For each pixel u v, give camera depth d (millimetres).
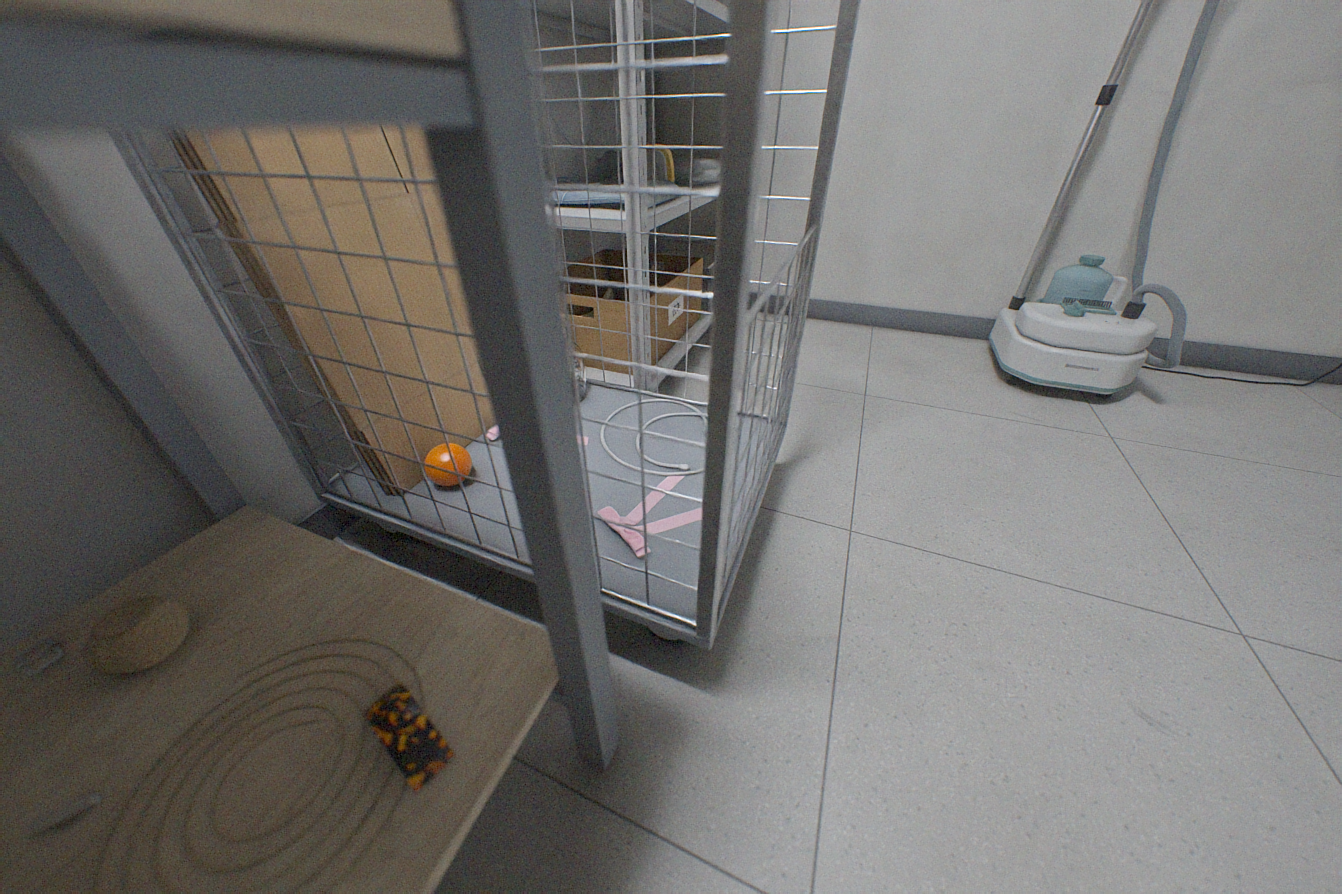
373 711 437
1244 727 636
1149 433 1214
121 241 597
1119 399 1359
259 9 127
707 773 600
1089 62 1277
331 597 572
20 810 398
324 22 142
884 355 1627
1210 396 1366
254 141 619
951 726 642
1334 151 1194
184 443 631
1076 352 1276
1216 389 1399
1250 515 966
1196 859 525
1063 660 717
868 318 1839
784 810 567
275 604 565
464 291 260
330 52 220
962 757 611
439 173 226
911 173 1556
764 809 568
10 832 386
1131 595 811
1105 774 593
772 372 1531
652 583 670
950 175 1519
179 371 676
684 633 608
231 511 700
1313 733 629
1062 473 1086
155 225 622
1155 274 1449
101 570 644
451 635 528
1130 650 729
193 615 554
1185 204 1346
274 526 674
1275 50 1149
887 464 1123
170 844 378
